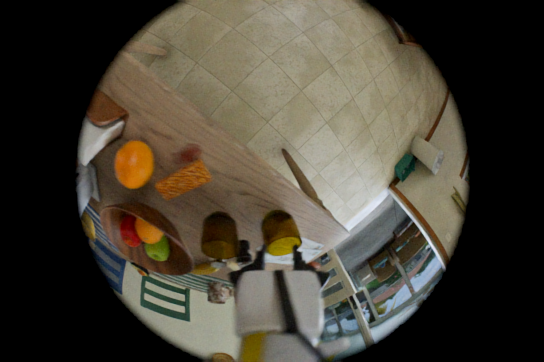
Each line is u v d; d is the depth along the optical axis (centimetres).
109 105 12.5
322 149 118.3
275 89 88.0
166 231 22.6
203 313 120.4
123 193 24.4
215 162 26.4
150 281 65.4
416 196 129.6
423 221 107.1
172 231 25.5
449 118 101.3
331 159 125.2
